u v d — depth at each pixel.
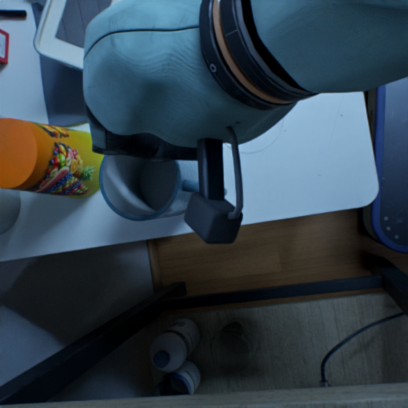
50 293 0.778
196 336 0.968
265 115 0.198
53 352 0.760
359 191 0.439
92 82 0.195
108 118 0.204
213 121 0.195
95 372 0.881
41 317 0.743
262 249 1.226
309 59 0.135
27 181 0.393
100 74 0.189
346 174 0.442
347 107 0.442
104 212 0.508
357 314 0.919
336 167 0.445
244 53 0.153
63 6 0.451
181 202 0.416
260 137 0.463
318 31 0.124
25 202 0.534
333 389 0.377
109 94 0.194
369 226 0.971
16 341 0.675
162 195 0.484
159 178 0.485
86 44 0.201
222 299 1.010
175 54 0.177
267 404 0.370
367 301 0.914
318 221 1.188
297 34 0.129
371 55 0.123
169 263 1.293
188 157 0.313
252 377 0.974
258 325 0.970
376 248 1.152
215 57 0.164
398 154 0.896
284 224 1.210
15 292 0.691
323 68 0.135
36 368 0.619
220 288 1.256
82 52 0.455
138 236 0.498
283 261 1.212
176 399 0.409
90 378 0.860
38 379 0.582
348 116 0.442
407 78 0.891
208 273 1.264
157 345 0.872
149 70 0.179
